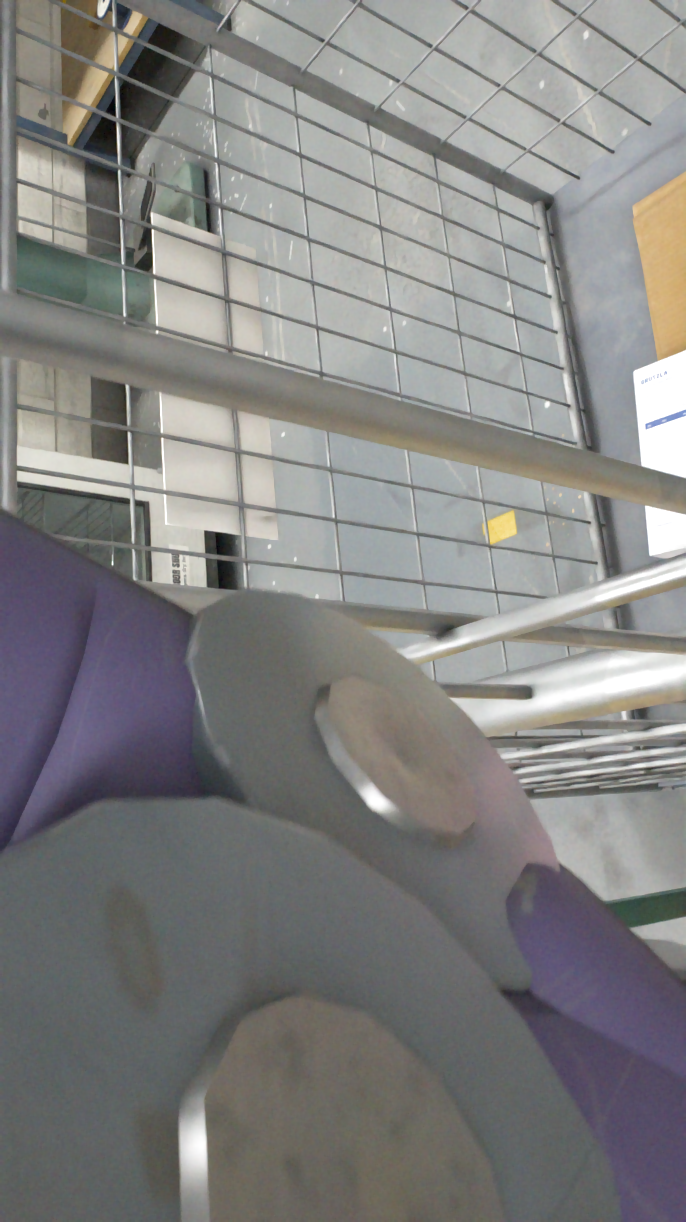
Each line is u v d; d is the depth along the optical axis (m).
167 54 0.871
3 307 0.052
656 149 1.073
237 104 2.364
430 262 1.692
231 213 2.341
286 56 2.181
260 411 0.064
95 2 2.592
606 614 1.043
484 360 1.557
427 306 1.689
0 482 0.657
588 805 1.312
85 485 1.969
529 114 1.519
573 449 0.081
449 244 1.653
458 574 1.565
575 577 1.364
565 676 0.220
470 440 0.074
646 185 1.080
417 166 1.746
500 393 1.520
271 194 2.185
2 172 0.725
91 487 1.976
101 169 2.968
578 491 1.372
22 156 2.804
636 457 1.060
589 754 0.476
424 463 1.659
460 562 1.563
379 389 0.921
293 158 2.117
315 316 0.899
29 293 0.717
